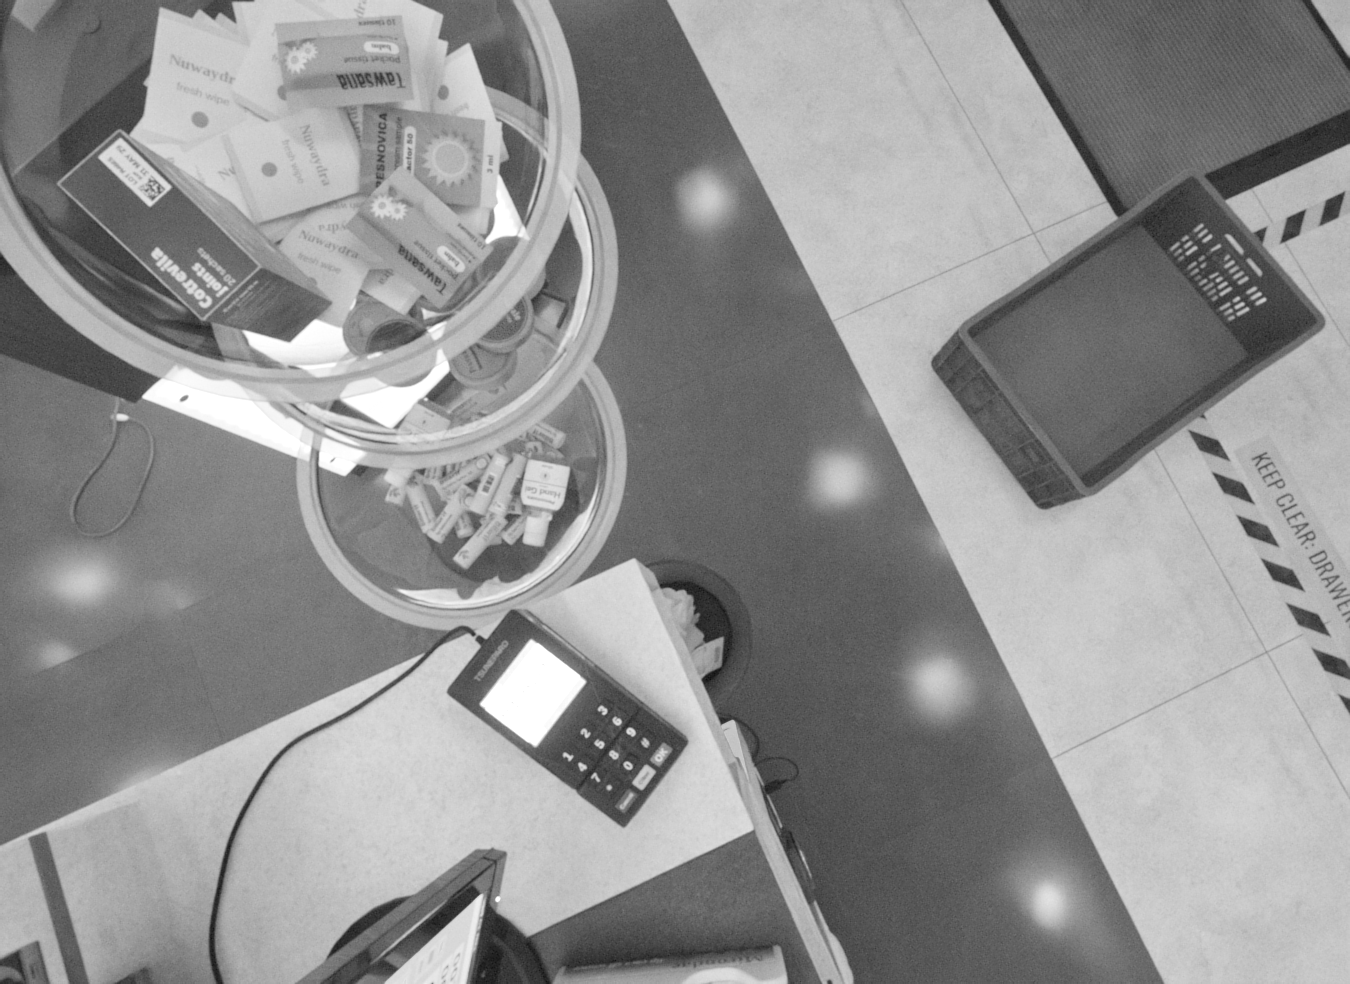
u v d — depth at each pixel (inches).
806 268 69.29
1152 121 71.13
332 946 23.90
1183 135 70.89
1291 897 60.61
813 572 64.97
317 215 20.50
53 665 64.18
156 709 63.54
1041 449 59.00
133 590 65.13
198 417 45.37
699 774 24.84
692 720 25.11
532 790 24.79
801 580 64.88
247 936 24.14
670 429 67.02
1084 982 59.73
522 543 65.20
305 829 24.64
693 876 24.34
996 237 69.65
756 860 24.40
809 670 63.70
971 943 60.24
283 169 20.04
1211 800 61.81
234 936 24.15
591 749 23.54
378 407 60.72
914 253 69.46
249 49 19.76
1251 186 70.26
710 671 63.63
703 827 24.58
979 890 60.86
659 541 65.48
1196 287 67.82
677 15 73.53
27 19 28.82
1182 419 59.30
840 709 63.18
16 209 17.31
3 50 29.21
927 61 72.55
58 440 67.27
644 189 70.64
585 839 24.54
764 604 64.58
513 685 23.46
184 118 19.61
